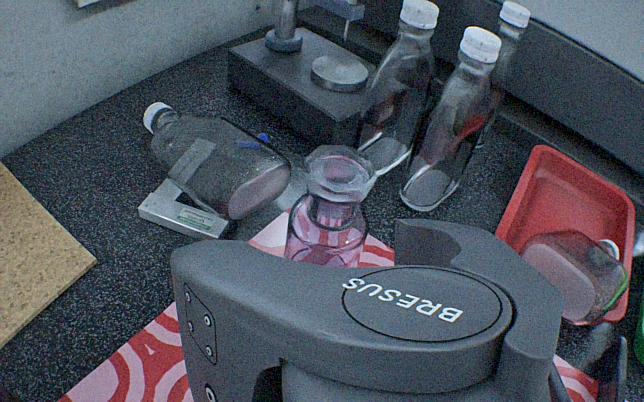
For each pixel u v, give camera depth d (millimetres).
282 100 428
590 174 414
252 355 104
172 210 337
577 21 415
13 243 296
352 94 418
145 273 305
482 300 98
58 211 332
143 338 269
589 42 418
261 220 355
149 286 298
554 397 240
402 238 182
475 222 384
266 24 621
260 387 110
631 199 455
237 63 455
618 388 240
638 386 272
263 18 608
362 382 85
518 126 519
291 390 91
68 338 258
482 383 85
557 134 517
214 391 125
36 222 314
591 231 390
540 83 485
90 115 425
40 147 382
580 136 526
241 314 104
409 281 110
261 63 440
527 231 378
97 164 376
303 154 418
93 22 391
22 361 238
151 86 472
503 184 427
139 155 391
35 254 294
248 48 461
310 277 114
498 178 433
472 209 395
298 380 92
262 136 416
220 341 114
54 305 273
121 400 236
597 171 475
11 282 273
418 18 318
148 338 270
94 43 406
